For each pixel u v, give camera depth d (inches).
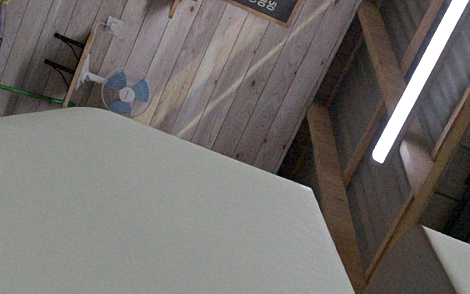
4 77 232.37
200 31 233.22
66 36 230.46
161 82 236.60
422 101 181.44
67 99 224.44
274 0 232.01
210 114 240.55
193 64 235.82
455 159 118.02
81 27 230.08
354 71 242.39
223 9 231.94
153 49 233.62
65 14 228.62
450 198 119.82
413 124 190.67
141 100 228.76
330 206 206.74
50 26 229.24
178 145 2.15
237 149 244.33
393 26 229.36
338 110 243.46
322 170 218.06
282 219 1.98
